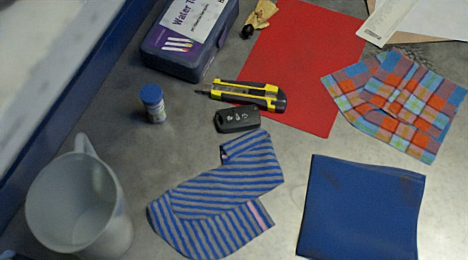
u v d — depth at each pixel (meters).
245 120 0.887
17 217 0.835
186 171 0.866
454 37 0.979
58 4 0.417
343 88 0.934
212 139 0.894
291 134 0.895
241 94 0.916
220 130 0.890
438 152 0.872
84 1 0.390
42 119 0.835
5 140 0.360
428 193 0.838
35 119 0.384
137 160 0.878
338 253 0.778
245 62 0.968
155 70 0.967
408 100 0.912
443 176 0.851
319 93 0.932
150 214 0.815
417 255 0.773
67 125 0.890
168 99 0.935
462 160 0.864
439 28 0.990
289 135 0.894
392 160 0.867
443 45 0.979
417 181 0.840
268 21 1.014
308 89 0.936
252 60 0.970
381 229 0.804
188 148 0.887
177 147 0.888
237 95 0.914
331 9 1.027
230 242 0.804
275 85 0.942
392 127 0.896
